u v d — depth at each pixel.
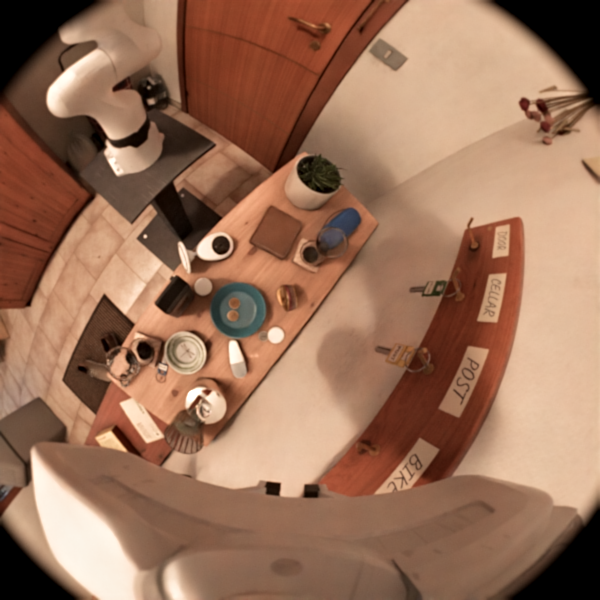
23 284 0.561
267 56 0.452
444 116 0.380
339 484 0.145
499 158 0.236
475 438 0.094
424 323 0.229
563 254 0.082
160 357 0.411
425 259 0.308
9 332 0.575
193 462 0.467
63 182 0.533
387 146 0.653
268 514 0.051
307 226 0.515
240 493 0.066
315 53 0.381
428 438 0.119
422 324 0.231
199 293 0.431
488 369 0.112
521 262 0.125
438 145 0.497
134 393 0.386
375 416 0.179
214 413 0.387
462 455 0.089
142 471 0.058
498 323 0.124
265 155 1.138
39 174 0.334
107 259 0.964
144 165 0.397
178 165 0.440
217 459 0.384
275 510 0.055
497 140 0.263
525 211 0.147
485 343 0.127
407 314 0.267
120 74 0.113
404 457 0.123
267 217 0.465
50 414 0.692
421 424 0.133
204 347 0.422
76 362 0.872
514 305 0.116
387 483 0.114
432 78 0.279
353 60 0.358
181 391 0.425
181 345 0.419
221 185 1.183
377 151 0.707
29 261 0.556
